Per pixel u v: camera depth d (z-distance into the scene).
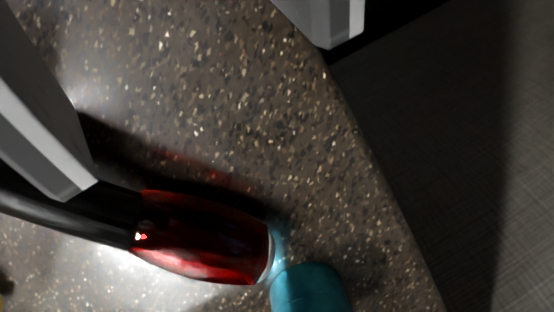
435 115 0.664
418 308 0.271
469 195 0.498
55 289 0.234
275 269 0.244
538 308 0.340
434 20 0.959
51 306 0.238
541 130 0.511
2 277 0.227
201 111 0.204
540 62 0.623
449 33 0.867
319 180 0.225
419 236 0.491
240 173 0.219
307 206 0.230
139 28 0.186
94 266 0.230
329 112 0.212
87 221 0.176
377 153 0.665
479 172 0.518
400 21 1.051
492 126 0.571
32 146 0.059
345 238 0.241
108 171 0.210
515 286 0.372
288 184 0.224
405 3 1.091
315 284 0.227
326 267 0.243
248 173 0.219
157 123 0.204
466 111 0.630
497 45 0.731
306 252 0.242
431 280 0.265
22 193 0.164
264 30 0.193
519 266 0.386
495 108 0.598
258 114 0.208
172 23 0.187
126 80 0.194
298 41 0.197
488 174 0.507
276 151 0.216
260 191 0.224
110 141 0.204
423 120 0.671
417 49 0.881
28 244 0.220
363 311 0.265
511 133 0.539
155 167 0.212
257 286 0.247
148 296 0.242
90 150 0.204
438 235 0.477
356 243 0.244
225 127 0.209
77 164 0.067
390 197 0.236
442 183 0.540
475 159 0.540
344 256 0.246
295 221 0.233
